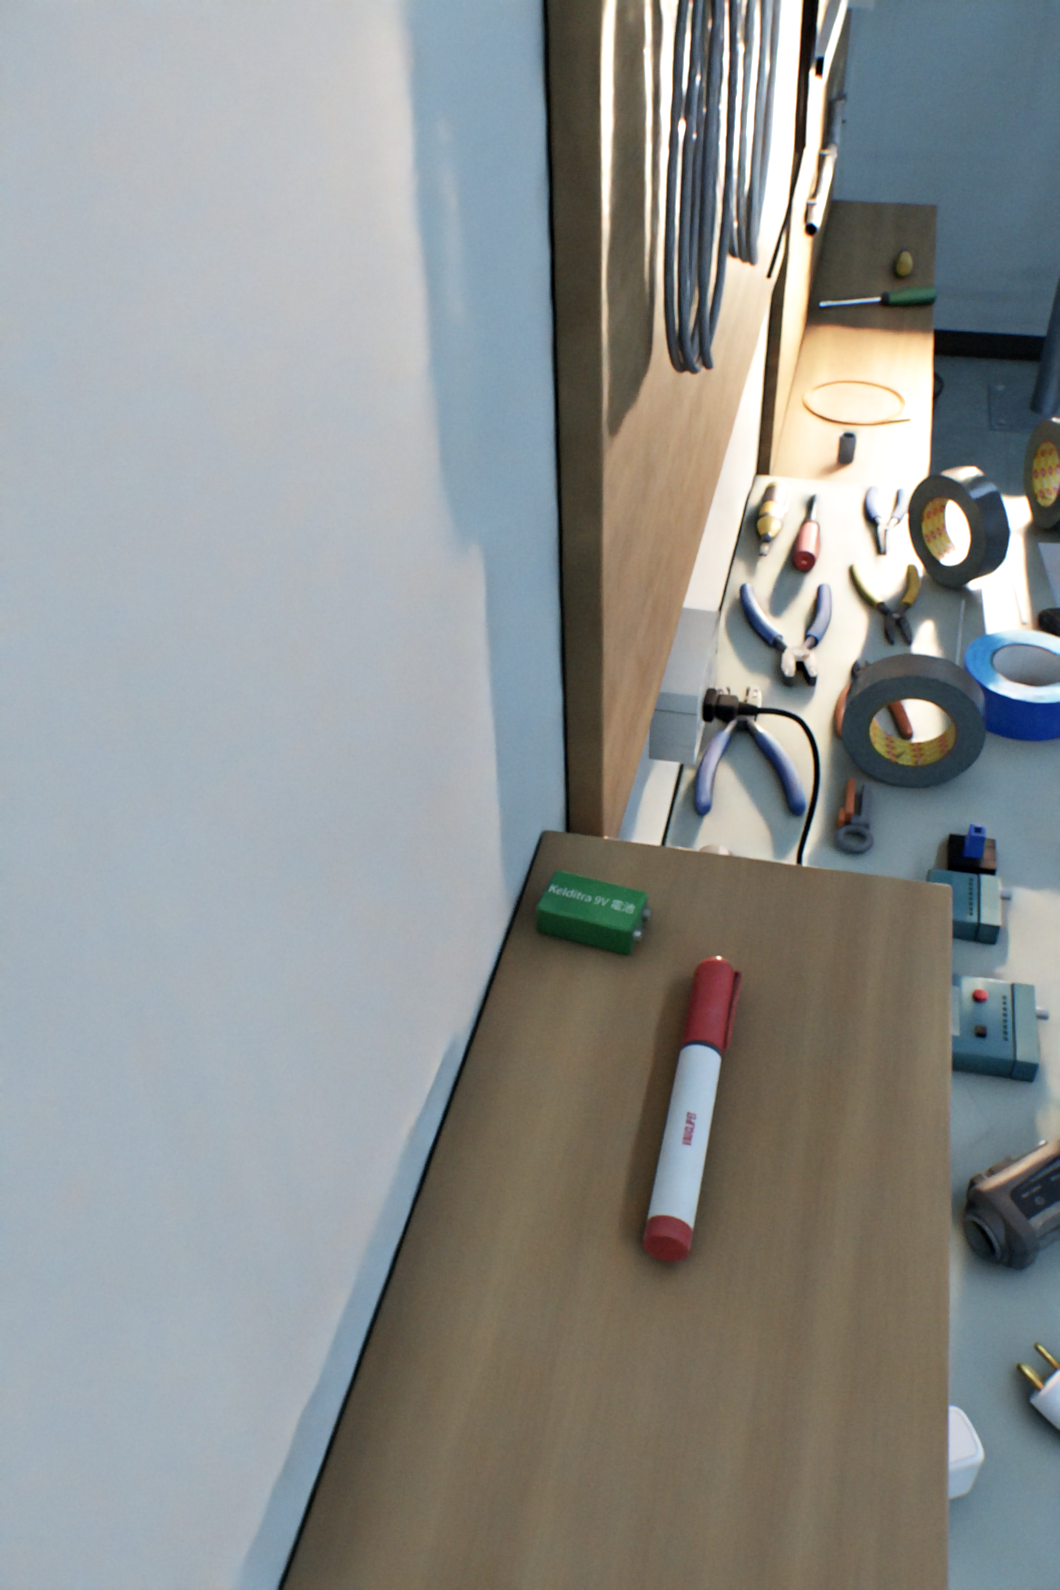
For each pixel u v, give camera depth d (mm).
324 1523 418
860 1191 503
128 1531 298
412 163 364
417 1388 450
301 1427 410
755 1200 501
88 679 236
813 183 2017
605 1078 545
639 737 820
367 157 332
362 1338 465
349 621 361
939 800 1266
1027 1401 835
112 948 257
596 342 546
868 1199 500
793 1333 461
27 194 202
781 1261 482
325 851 366
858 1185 505
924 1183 505
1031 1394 838
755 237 853
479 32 407
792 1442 434
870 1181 506
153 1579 315
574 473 587
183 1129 299
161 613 259
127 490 241
